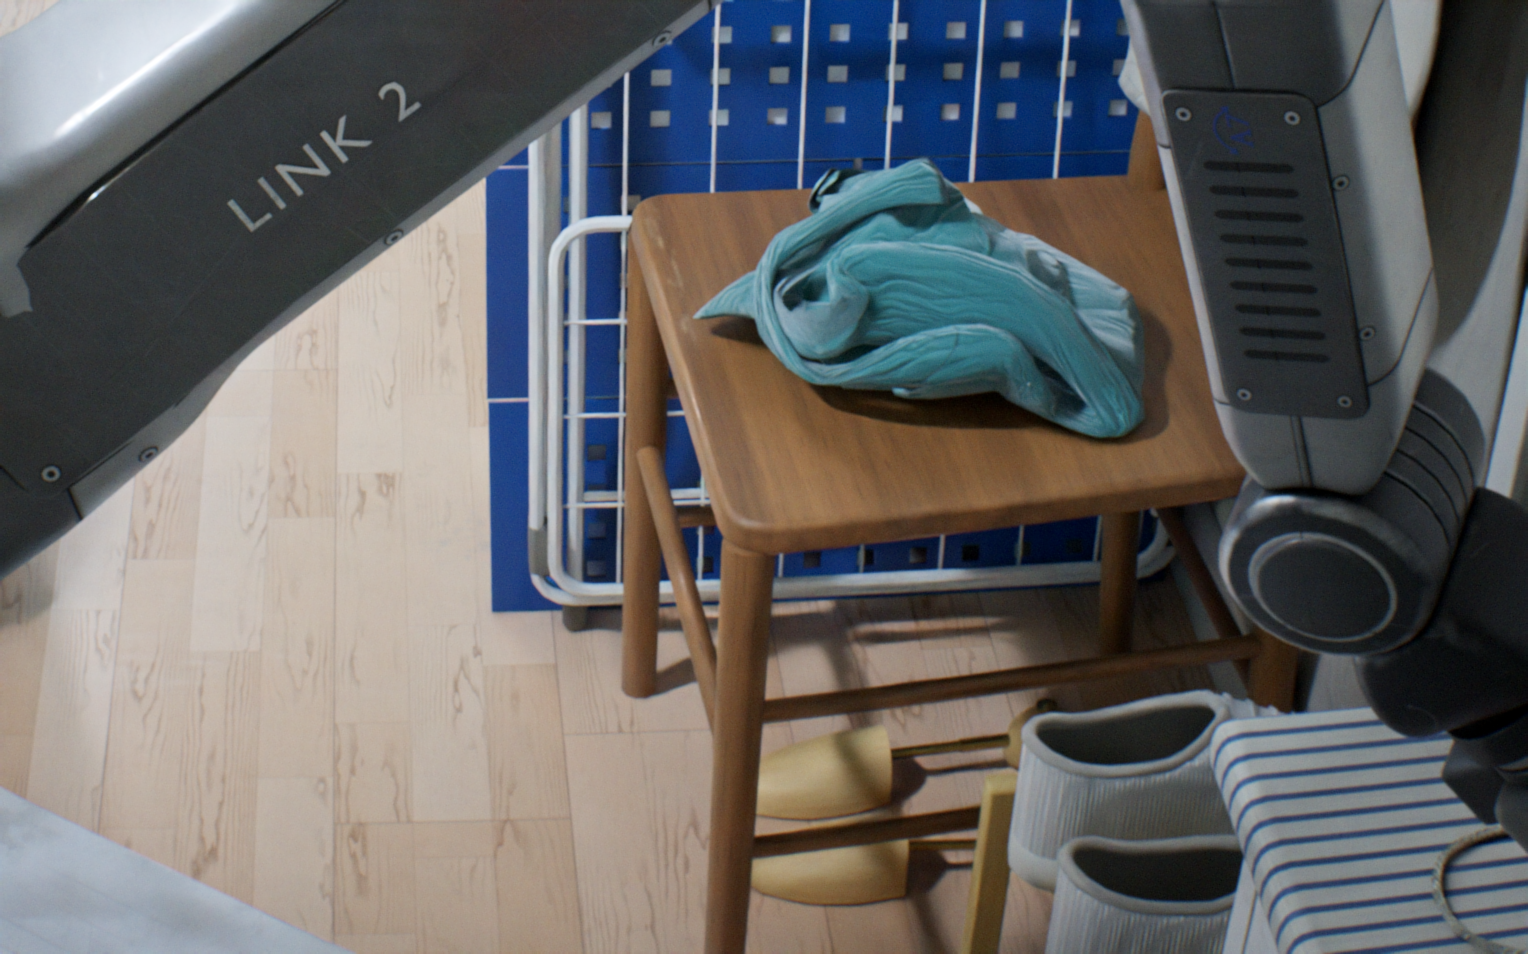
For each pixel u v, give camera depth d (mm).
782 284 1832
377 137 525
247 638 2307
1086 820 1592
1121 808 1590
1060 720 1621
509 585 2341
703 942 1987
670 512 2060
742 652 1745
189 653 2286
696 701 2242
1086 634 2317
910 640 2313
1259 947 915
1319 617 680
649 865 2064
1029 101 2211
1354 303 626
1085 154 2236
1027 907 2016
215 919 955
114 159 511
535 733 2204
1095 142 2231
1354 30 599
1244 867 938
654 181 2219
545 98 533
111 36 530
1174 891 1550
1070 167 2239
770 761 2134
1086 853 1526
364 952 1972
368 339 2729
